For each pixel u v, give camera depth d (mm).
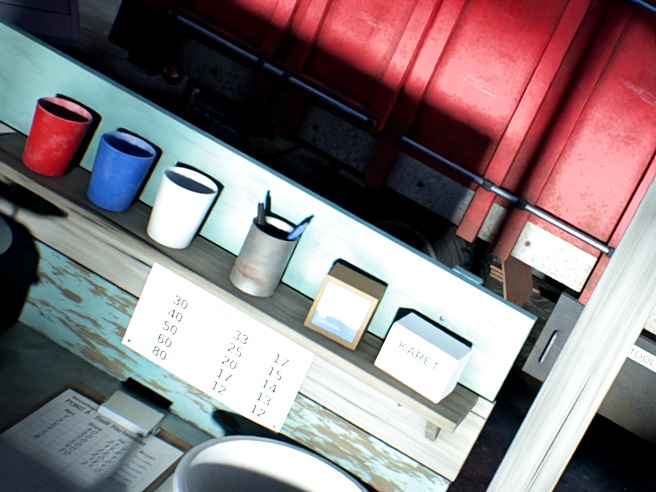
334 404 2007
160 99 4801
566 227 4176
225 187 1978
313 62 4261
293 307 1926
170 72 4363
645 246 1842
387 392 1838
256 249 1877
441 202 4354
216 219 1994
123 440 1950
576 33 4082
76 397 1997
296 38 4211
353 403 1997
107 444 1924
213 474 1917
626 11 4003
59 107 1985
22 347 2067
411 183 4369
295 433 2037
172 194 1886
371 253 1935
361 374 1843
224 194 1981
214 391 2058
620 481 4478
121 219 1936
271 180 1955
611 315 1877
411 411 1973
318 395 2011
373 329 1961
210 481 1910
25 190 2076
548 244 4283
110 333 2090
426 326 1887
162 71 4383
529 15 4139
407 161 4356
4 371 1986
